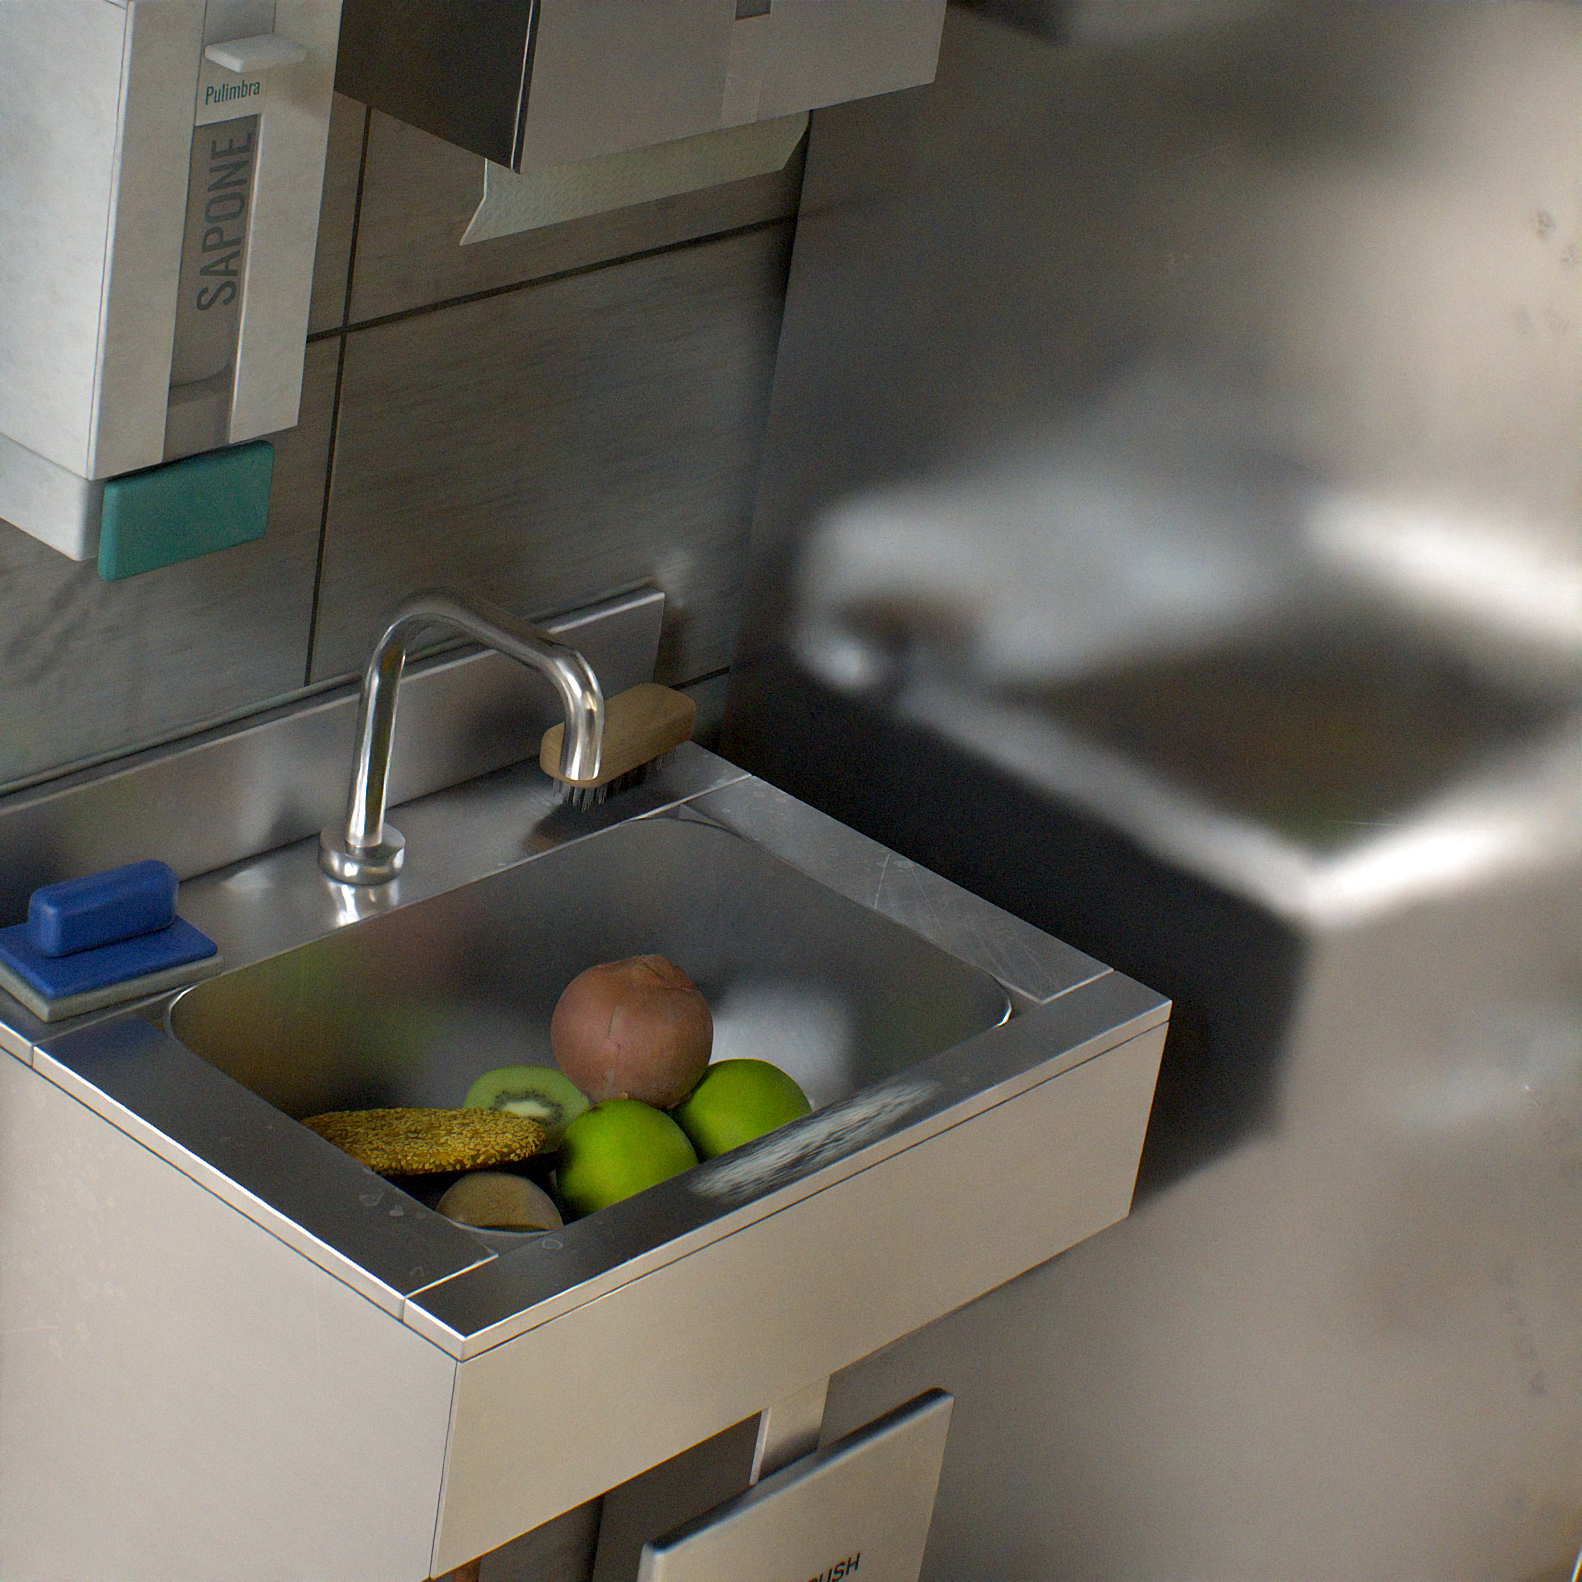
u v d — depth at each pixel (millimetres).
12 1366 1928
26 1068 1871
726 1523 1883
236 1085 1857
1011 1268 2009
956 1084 1934
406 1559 1762
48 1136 1870
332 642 2050
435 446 2054
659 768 2174
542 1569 2477
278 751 2027
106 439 1751
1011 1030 1984
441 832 2089
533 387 2091
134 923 1918
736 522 2249
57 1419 1912
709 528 2234
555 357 2094
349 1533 1784
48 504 1789
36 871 1935
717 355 2186
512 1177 1918
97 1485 1902
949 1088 1930
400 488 2046
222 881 2017
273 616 2013
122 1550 1900
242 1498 1830
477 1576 2380
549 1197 1928
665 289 2137
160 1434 1861
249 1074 1972
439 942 2045
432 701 2096
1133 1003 2021
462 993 2067
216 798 2006
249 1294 1796
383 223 1971
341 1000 2005
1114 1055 2007
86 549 1786
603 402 2134
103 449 1752
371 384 2005
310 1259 1764
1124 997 2025
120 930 1914
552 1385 1764
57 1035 1875
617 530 2179
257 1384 1805
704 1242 1808
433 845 2076
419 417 2038
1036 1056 1965
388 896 2025
